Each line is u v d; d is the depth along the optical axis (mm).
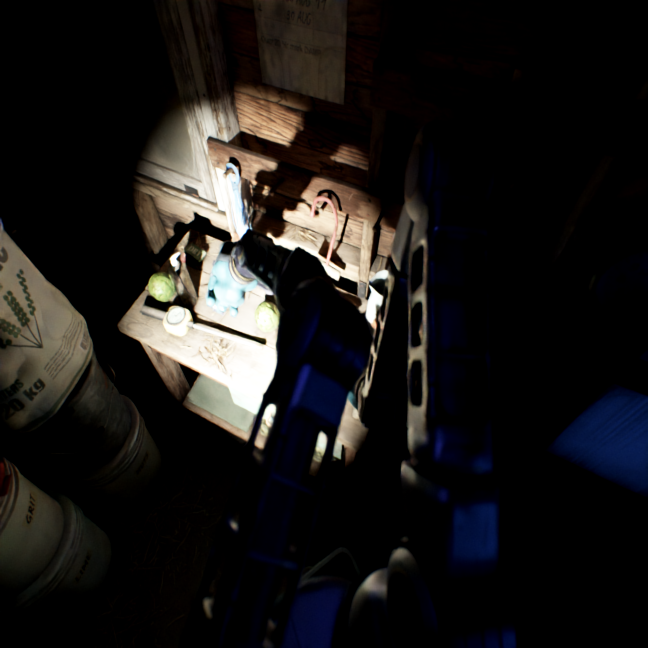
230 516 437
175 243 2030
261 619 403
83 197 2145
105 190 2006
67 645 1588
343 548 1470
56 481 1745
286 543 425
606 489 1596
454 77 871
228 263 945
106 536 1741
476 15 882
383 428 814
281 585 1660
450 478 453
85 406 1333
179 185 1569
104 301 2498
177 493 1863
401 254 612
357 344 460
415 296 526
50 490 1508
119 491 1701
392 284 656
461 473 452
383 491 1581
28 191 2378
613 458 1486
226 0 1108
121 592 1667
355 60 1047
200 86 1217
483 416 480
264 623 408
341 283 1641
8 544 1200
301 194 1271
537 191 1057
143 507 1836
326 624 635
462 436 459
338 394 455
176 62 1203
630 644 1578
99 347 2313
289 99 1205
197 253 1585
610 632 1594
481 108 883
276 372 444
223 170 1400
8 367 1073
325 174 1318
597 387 1283
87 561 1549
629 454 1437
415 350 515
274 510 416
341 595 655
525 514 1803
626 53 828
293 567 424
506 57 906
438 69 975
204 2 1067
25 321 1088
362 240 1312
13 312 1058
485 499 455
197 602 418
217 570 1691
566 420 1442
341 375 458
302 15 1035
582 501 1720
